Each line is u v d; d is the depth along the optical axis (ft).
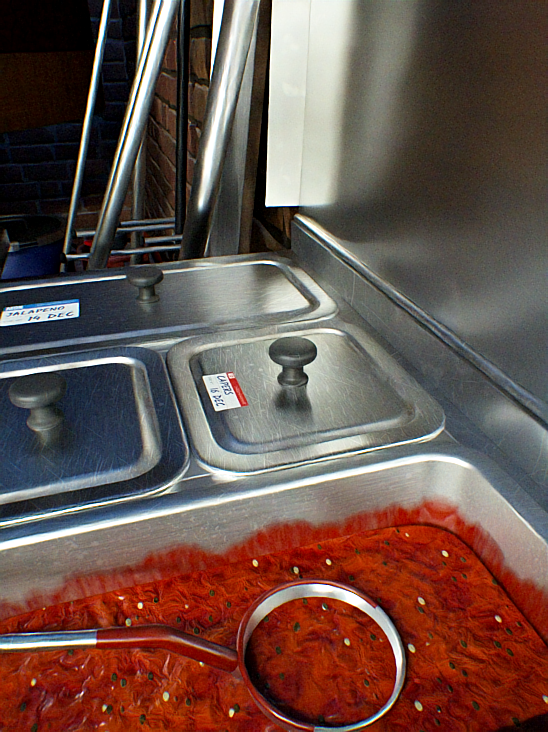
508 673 0.870
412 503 1.130
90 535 0.947
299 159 2.042
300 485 1.034
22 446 1.121
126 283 1.872
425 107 1.275
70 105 5.951
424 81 1.268
